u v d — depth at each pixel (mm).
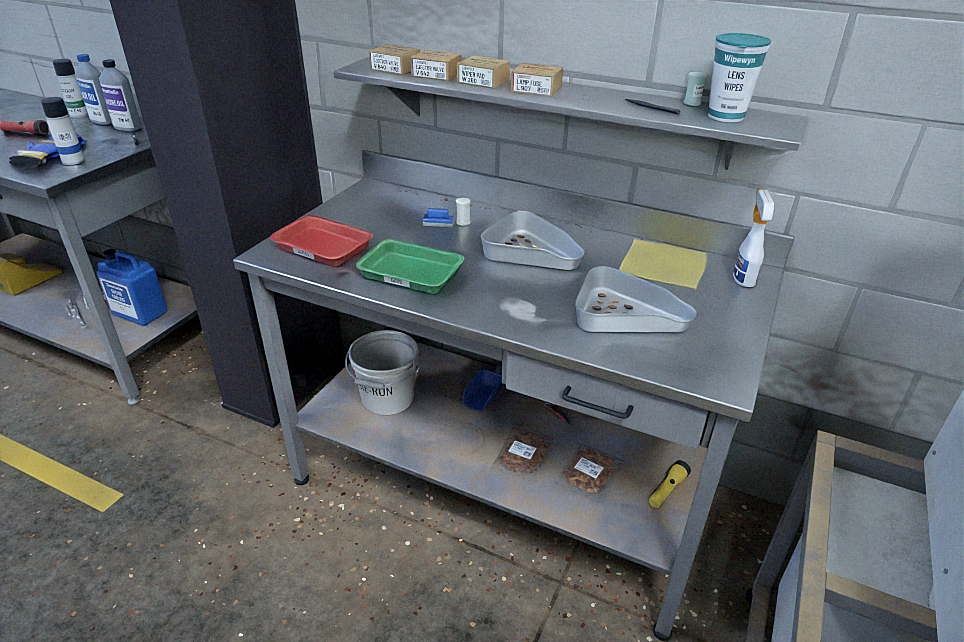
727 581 1953
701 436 1396
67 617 1839
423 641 1795
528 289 1635
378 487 2227
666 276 1691
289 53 2076
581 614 1864
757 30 1511
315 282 1651
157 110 1862
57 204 2063
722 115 1503
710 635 1818
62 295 2830
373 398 2093
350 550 2026
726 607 1886
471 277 1679
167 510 2140
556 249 1794
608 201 1849
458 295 1610
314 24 2011
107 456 2327
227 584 1927
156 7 1672
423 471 1944
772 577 1814
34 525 2087
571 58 1727
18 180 2036
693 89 1584
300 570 1967
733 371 1384
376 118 2089
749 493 2210
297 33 2032
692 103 1599
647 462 1982
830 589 1222
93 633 1803
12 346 2832
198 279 2190
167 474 2263
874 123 1505
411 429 2084
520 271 1705
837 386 1875
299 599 1891
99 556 1999
